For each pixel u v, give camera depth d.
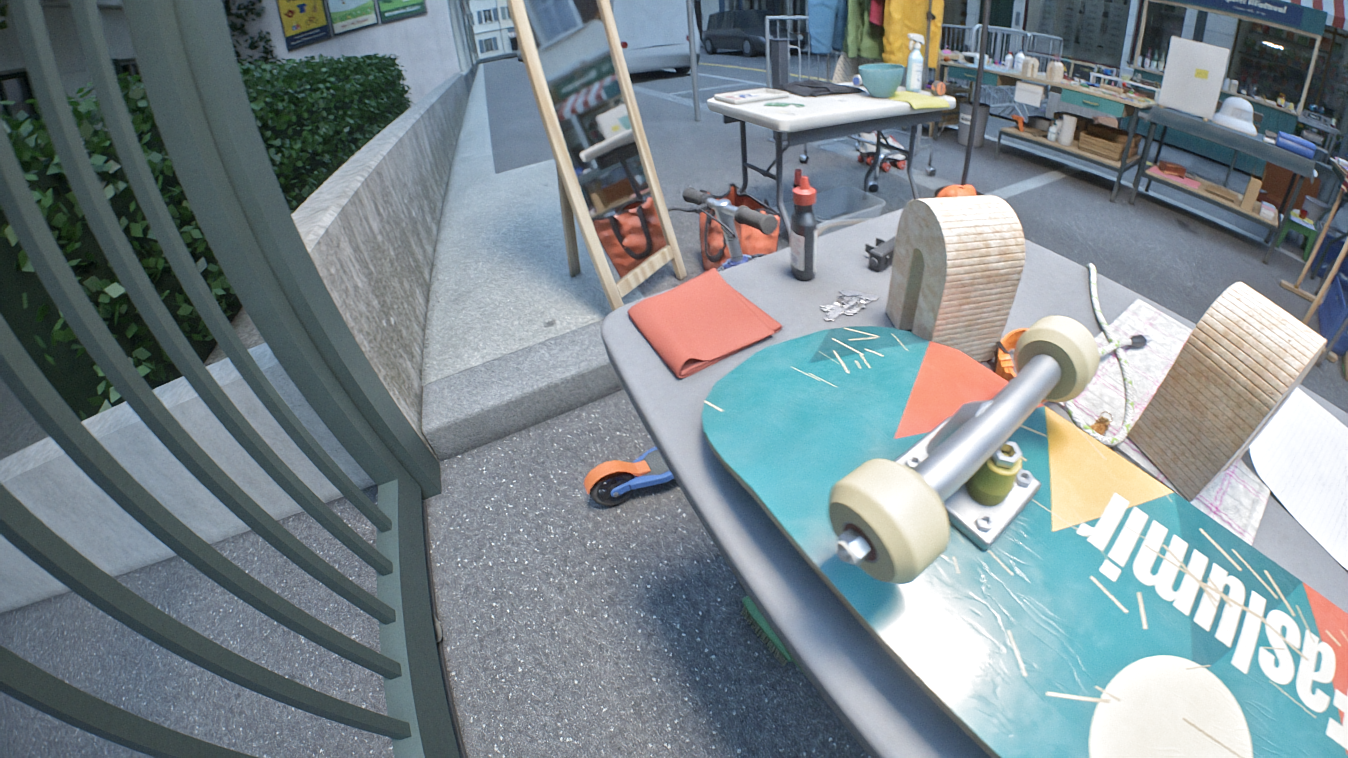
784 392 0.340
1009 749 0.119
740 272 0.559
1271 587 0.139
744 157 1.762
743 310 0.478
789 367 0.376
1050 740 0.117
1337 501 0.198
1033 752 0.115
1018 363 0.262
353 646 0.418
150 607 0.144
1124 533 0.194
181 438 0.277
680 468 0.321
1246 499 0.230
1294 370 0.176
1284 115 3.112
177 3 0.310
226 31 0.432
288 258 0.613
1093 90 2.651
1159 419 0.274
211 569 0.247
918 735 0.160
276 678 0.249
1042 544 0.199
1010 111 5.236
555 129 1.164
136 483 0.190
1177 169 2.459
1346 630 0.097
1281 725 0.079
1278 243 2.127
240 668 0.209
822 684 0.193
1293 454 0.249
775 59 3.057
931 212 0.353
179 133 0.360
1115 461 0.240
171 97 0.332
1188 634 0.136
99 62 0.185
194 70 0.375
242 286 0.510
